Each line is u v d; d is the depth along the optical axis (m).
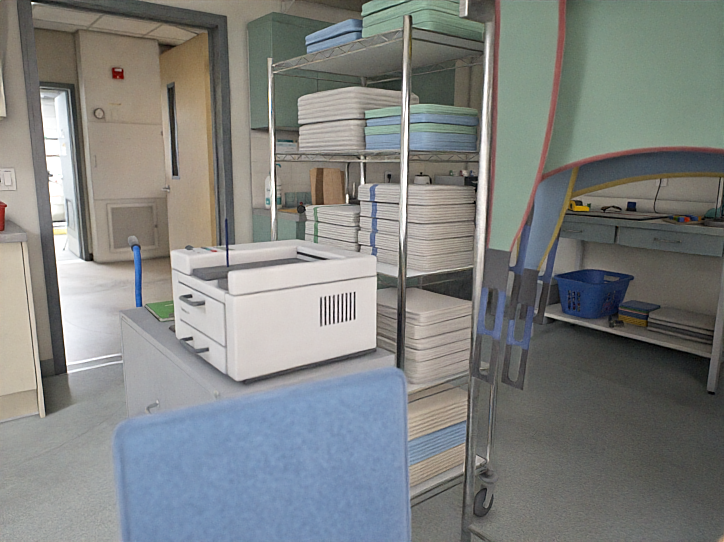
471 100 4.872
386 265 1.719
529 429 2.572
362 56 1.808
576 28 1.134
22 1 2.818
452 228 1.663
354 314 1.328
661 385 3.101
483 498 1.908
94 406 2.783
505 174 1.242
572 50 1.146
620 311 3.574
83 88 6.370
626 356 3.571
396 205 1.682
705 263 3.508
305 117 1.958
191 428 0.704
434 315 1.675
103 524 1.874
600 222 3.339
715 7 0.930
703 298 3.540
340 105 1.781
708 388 2.986
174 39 6.745
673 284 3.678
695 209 3.501
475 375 1.384
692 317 3.264
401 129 1.451
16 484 2.103
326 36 1.845
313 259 1.437
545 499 2.033
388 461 0.854
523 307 1.524
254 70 3.544
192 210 4.142
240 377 1.168
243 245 1.499
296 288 1.220
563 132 1.182
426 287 4.044
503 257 1.272
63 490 2.067
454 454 1.861
